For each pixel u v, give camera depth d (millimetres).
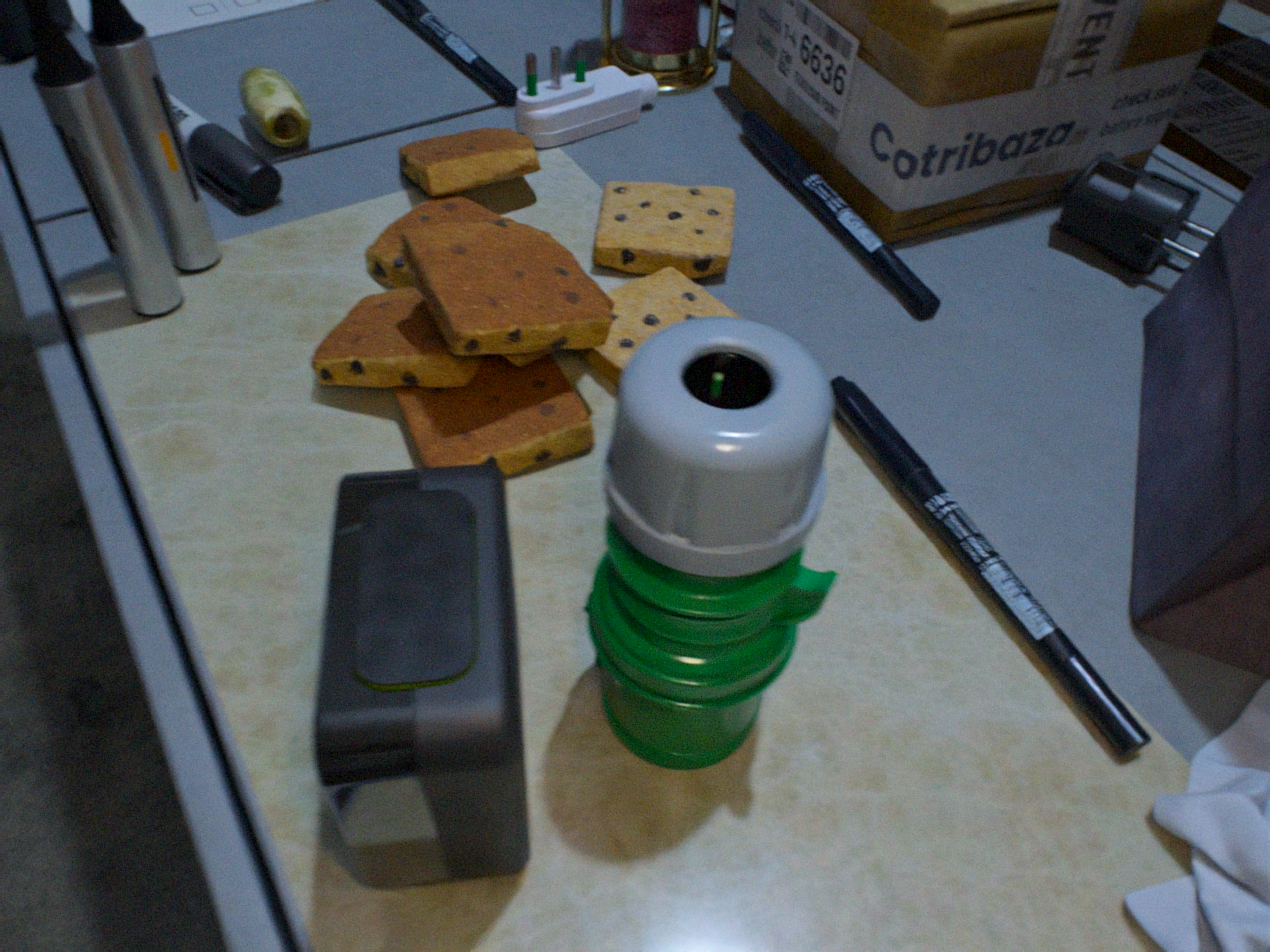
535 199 428
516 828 211
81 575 1355
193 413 334
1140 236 394
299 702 265
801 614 213
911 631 288
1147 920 233
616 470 189
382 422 335
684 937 229
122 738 1200
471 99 484
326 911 230
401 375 323
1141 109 422
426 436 315
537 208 423
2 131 447
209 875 235
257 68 446
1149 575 293
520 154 406
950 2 349
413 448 328
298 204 419
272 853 238
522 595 291
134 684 1249
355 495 218
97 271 383
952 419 349
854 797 254
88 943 1046
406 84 491
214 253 384
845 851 244
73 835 1120
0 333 1673
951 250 417
